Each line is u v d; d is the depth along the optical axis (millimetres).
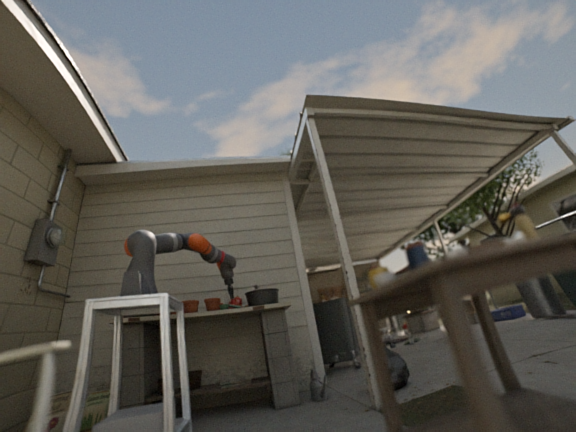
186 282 2576
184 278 2592
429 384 1640
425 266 527
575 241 642
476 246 597
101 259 2506
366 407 1488
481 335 2944
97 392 1890
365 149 3181
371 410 1415
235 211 3011
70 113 2101
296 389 1880
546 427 609
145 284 1430
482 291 531
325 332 3218
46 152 2179
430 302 941
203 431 1500
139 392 1688
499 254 538
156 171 2886
